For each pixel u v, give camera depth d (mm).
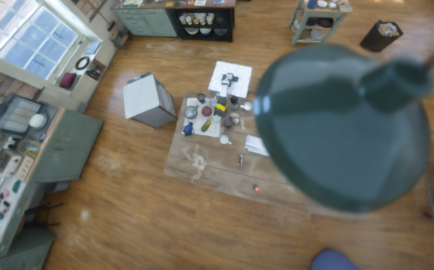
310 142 276
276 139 321
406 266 1130
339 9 1968
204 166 1491
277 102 342
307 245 1492
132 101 1944
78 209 2138
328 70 300
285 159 305
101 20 3258
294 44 2796
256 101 410
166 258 1685
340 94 263
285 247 1531
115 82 3251
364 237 1378
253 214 1767
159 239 1804
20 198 1576
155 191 2105
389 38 2090
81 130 2348
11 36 2160
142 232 1873
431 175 1441
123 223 1961
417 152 213
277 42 2962
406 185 214
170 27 3200
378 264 1205
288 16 3236
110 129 2727
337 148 248
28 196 1656
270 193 1273
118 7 2982
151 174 2230
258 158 1433
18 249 1511
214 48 3189
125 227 1932
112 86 3213
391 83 189
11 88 1977
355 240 1391
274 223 1675
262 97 386
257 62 2831
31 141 1899
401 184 214
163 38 3632
